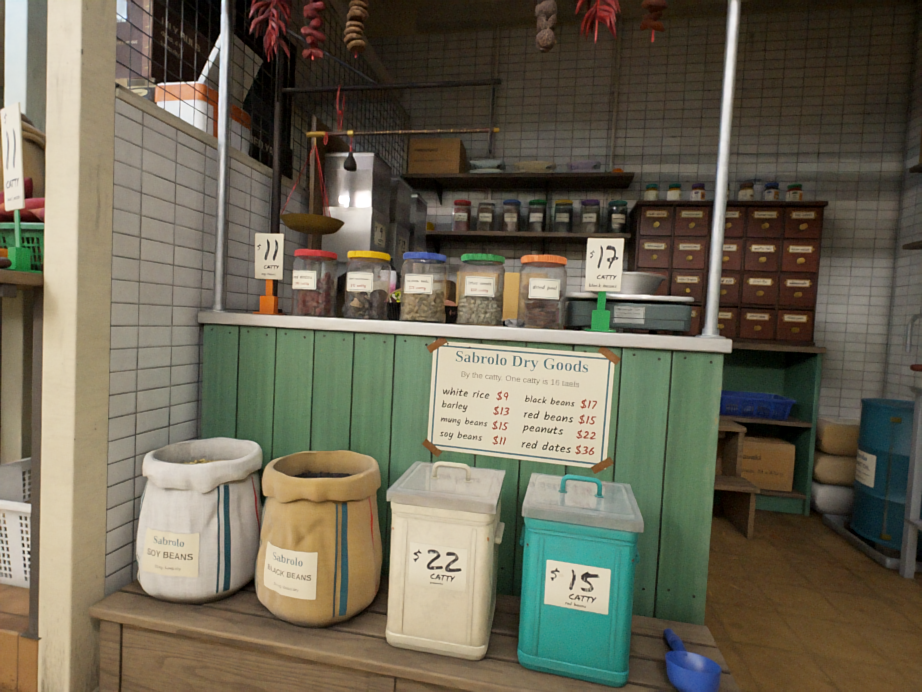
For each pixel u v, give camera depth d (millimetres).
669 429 1084
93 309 1011
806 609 1553
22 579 1193
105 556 1076
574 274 2892
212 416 1303
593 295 1202
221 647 975
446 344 1174
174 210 1207
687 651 974
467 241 2979
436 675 876
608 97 2823
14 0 1471
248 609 1038
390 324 1189
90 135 982
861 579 1770
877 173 2578
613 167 2768
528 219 2777
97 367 1028
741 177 2703
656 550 1098
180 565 1011
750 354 2700
